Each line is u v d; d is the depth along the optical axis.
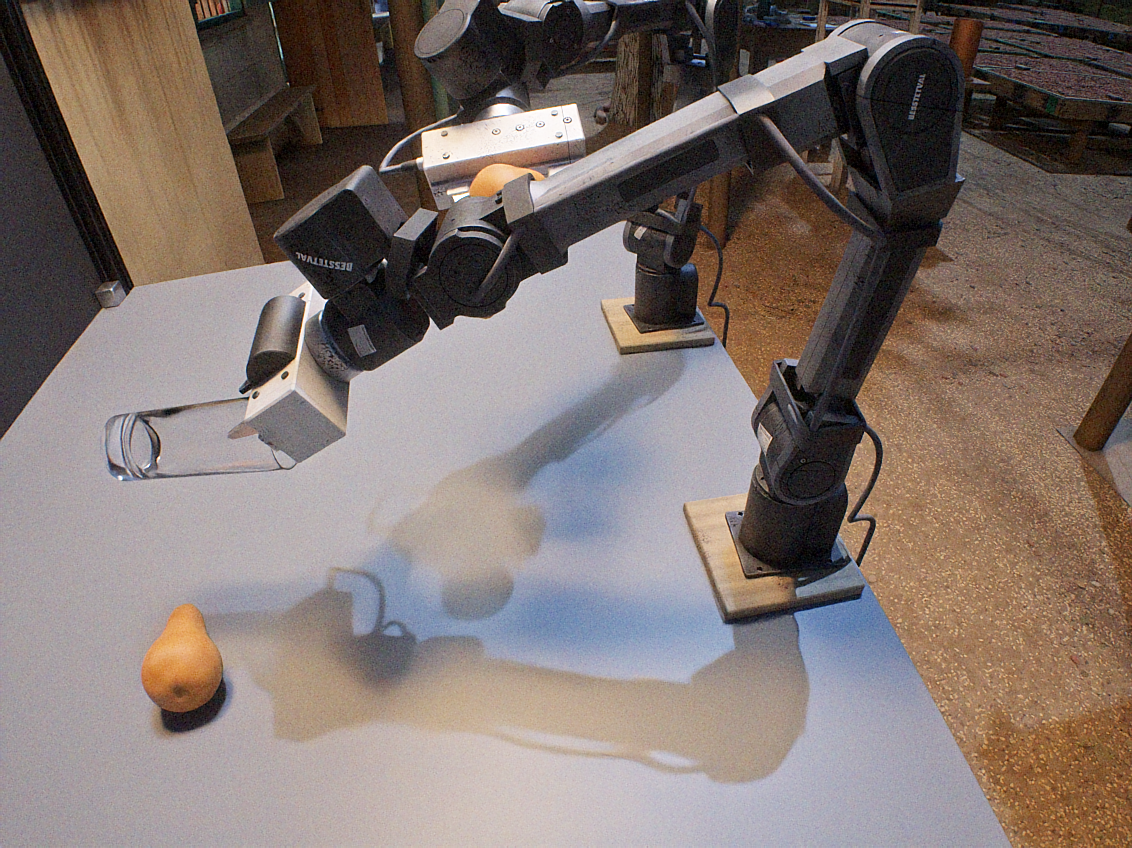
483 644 0.554
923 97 0.310
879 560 1.548
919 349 2.267
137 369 0.921
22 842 0.412
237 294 1.093
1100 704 1.208
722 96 0.353
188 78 1.699
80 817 0.430
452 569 0.618
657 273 0.861
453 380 0.857
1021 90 4.206
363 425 0.791
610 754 0.477
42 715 0.494
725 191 2.750
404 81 2.720
